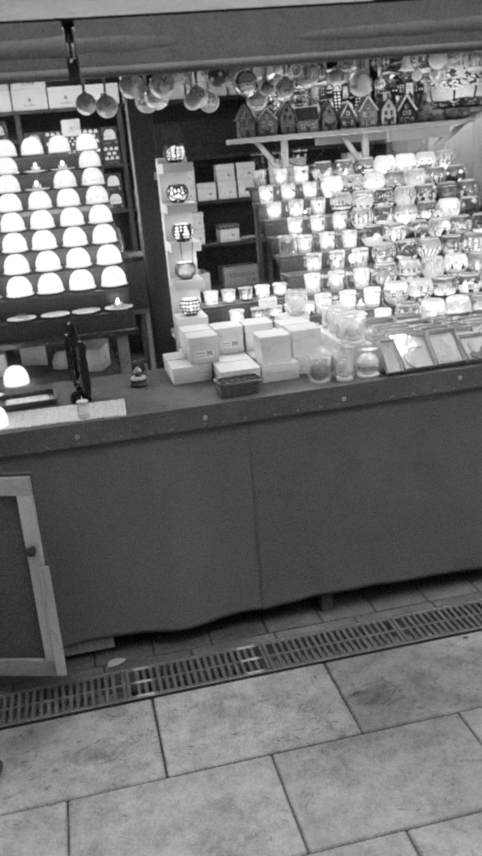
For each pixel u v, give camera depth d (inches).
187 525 117.02
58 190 154.57
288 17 89.12
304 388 115.66
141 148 137.74
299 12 89.23
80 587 116.67
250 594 122.84
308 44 90.37
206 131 213.95
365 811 88.87
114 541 115.62
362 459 120.04
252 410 113.65
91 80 204.70
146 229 141.65
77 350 114.16
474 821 86.43
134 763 98.83
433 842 84.32
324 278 150.56
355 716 103.60
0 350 131.72
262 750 99.06
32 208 150.47
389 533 124.51
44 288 137.00
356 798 90.71
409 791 91.05
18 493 103.01
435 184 170.63
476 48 94.11
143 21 86.17
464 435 122.67
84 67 86.27
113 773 97.53
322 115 159.67
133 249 209.38
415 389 118.09
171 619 120.07
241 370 118.78
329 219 162.10
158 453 113.02
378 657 114.79
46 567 105.40
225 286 217.97
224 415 112.98
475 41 94.02
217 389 115.96
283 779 94.35
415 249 153.15
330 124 160.71
